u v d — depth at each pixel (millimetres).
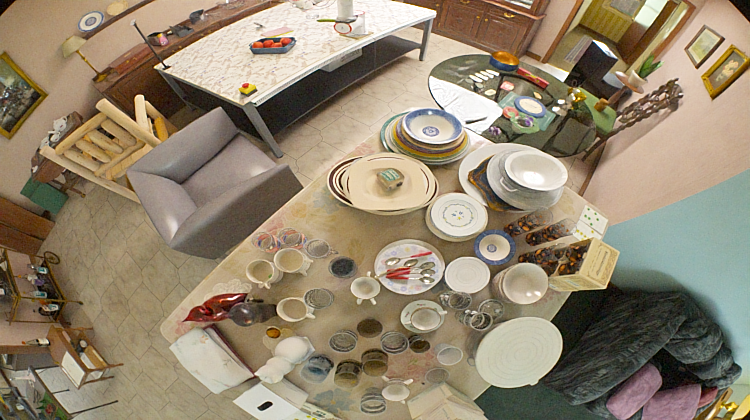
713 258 700
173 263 1739
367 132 2102
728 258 607
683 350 776
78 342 1255
